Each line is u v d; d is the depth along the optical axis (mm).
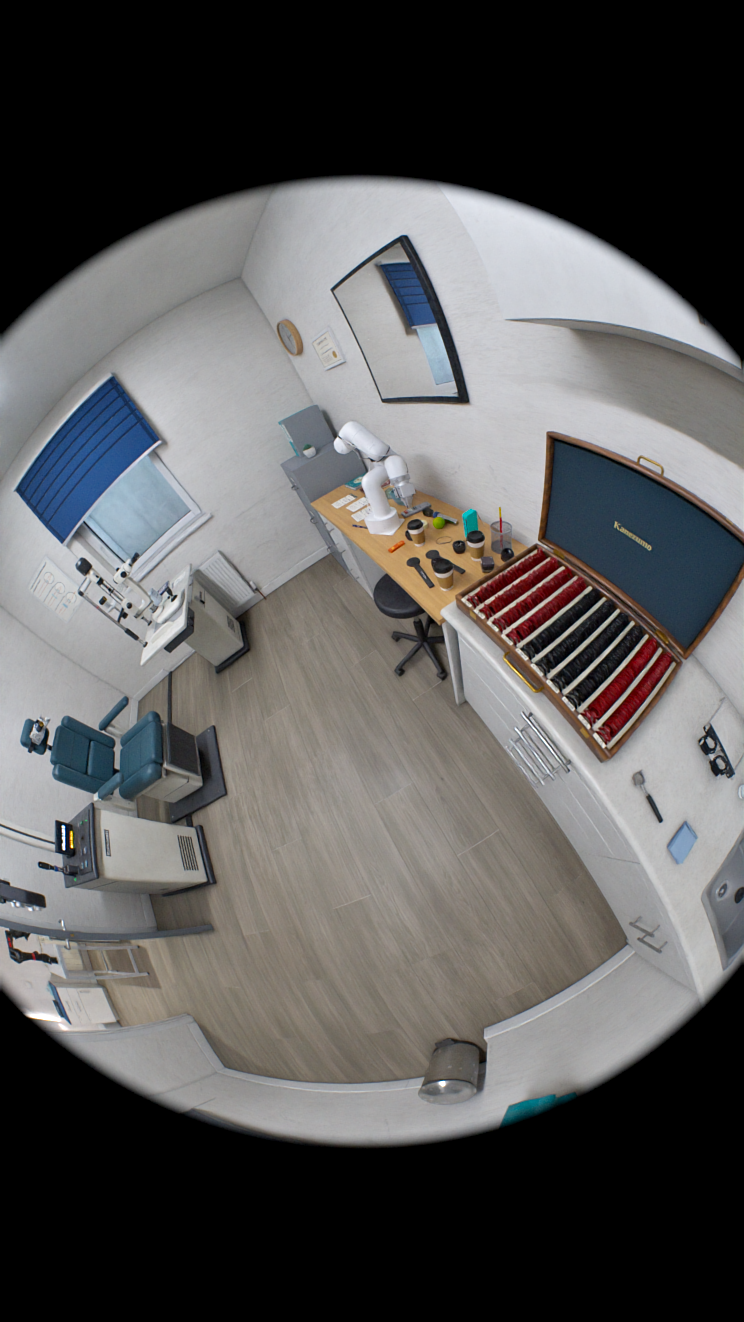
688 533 273
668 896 203
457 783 1271
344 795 1441
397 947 911
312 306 644
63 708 1672
